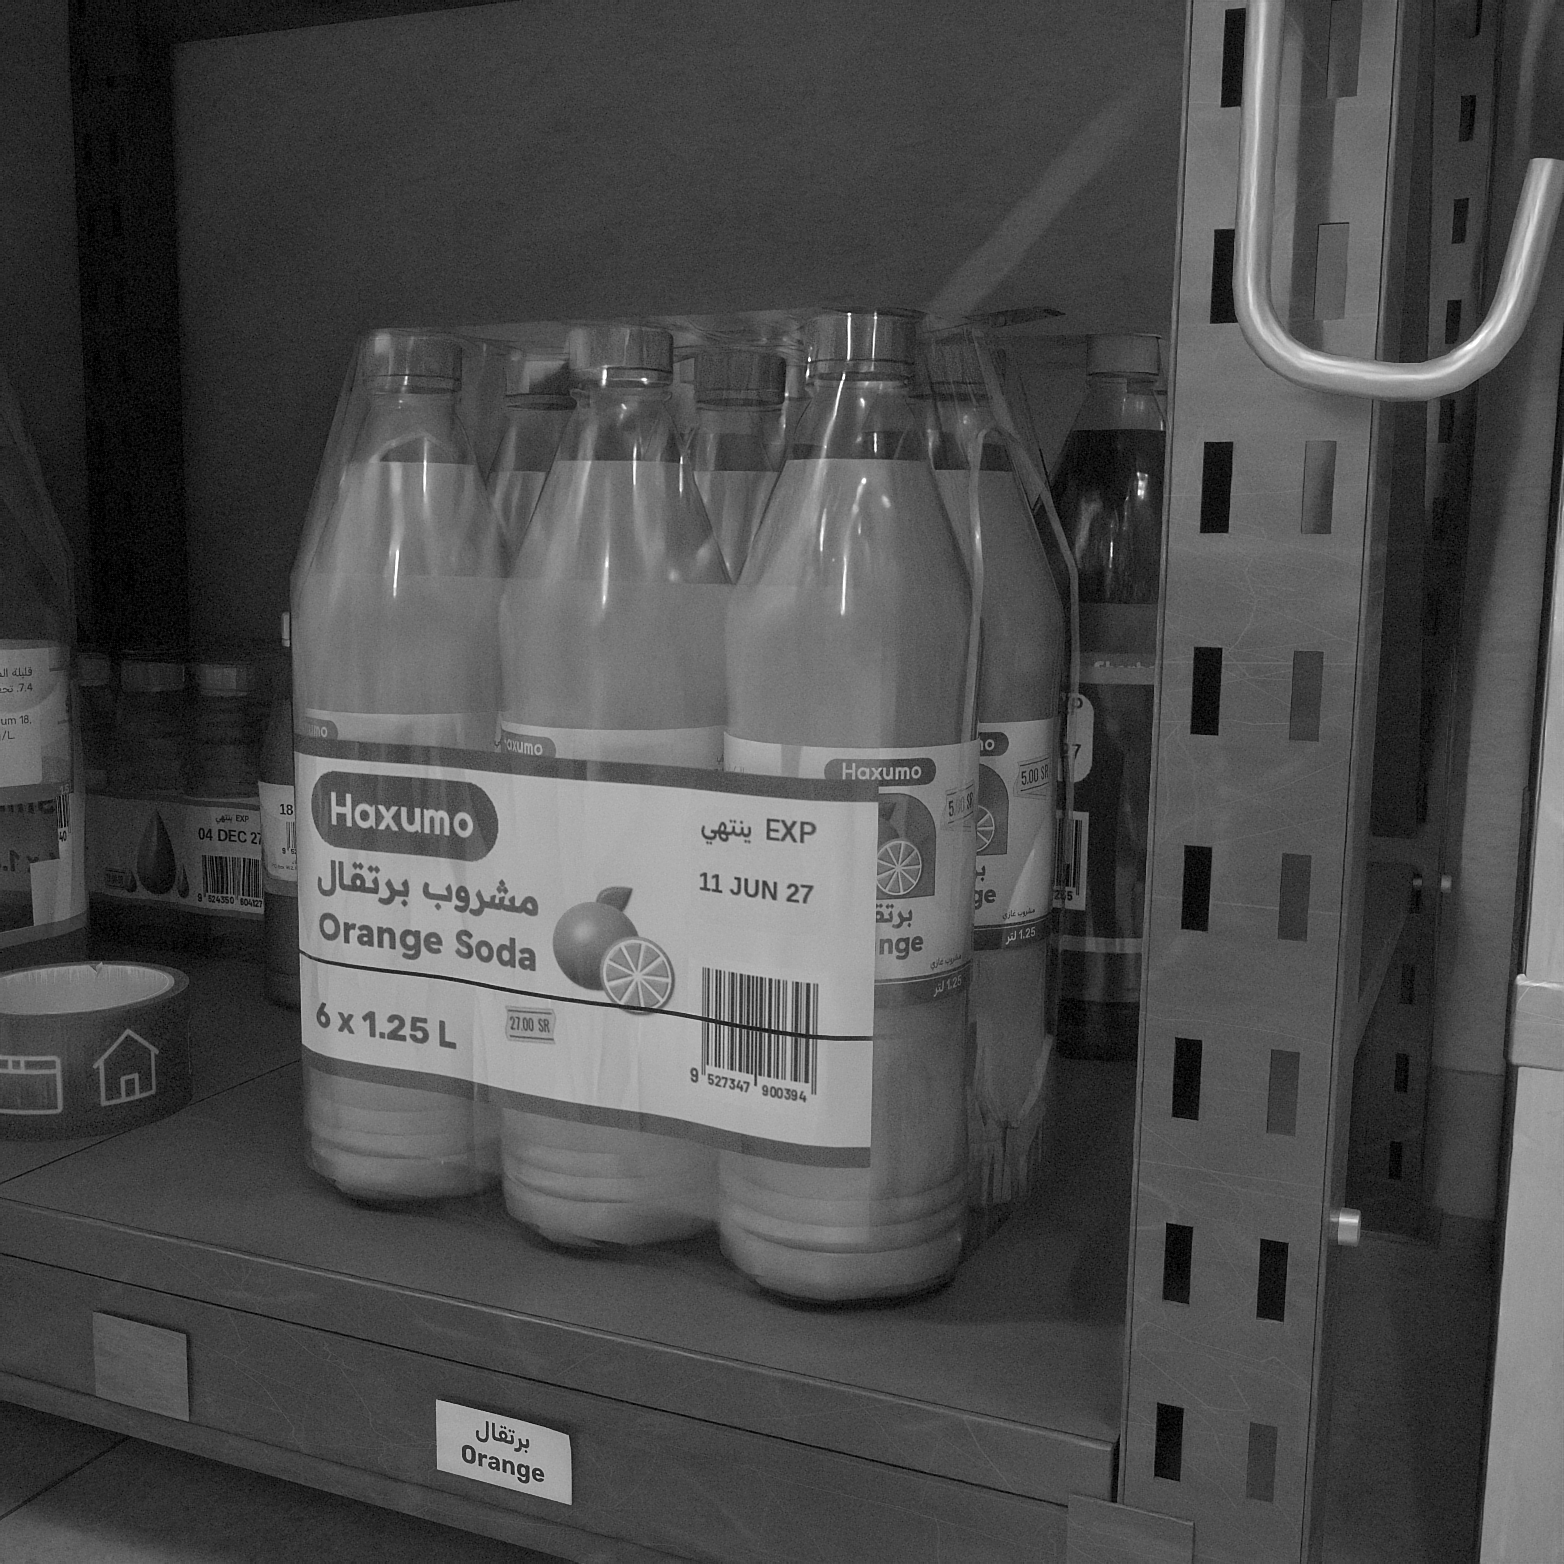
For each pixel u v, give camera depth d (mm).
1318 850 426
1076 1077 790
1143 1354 461
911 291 1064
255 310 1261
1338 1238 465
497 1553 657
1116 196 1009
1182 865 440
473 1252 589
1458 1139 992
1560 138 914
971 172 1040
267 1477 707
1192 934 441
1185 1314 455
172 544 1284
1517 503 945
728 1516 523
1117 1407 490
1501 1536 522
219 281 1271
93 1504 686
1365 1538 675
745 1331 534
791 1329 535
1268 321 374
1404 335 734
